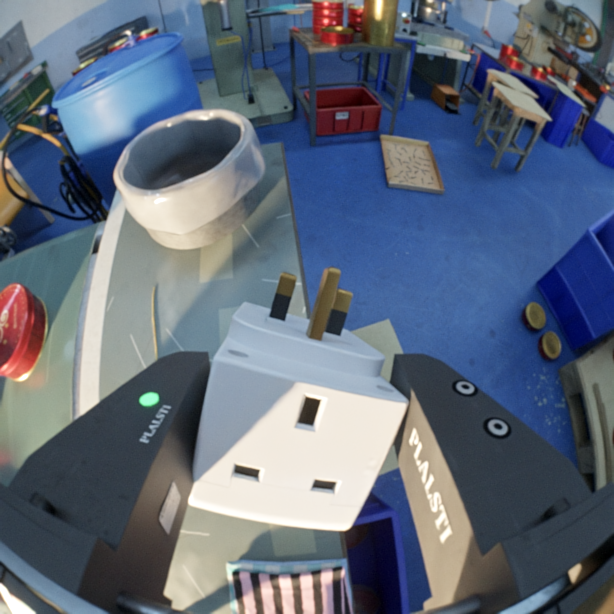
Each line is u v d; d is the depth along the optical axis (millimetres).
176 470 63
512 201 1482
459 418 66
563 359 1084
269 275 426
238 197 417
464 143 1702
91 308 415
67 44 1548
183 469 68
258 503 77
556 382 1044
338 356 91
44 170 1861
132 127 721
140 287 426
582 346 1100
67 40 1496
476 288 1249
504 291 1239
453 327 1179
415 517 62
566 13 664
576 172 1701
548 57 1521
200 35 2265
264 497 77
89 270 455
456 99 1839
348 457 78
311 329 95
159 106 729
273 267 431
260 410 74
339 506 79
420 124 1774
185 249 450
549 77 1443
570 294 1023
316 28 1138
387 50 1104
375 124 1672
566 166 1718
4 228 554
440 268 1293
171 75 688
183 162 511
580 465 836
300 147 1646
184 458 70
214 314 405
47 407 351
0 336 341
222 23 1185
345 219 1409
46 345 395
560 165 1710
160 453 56
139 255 450
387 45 1086
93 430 58
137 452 54
